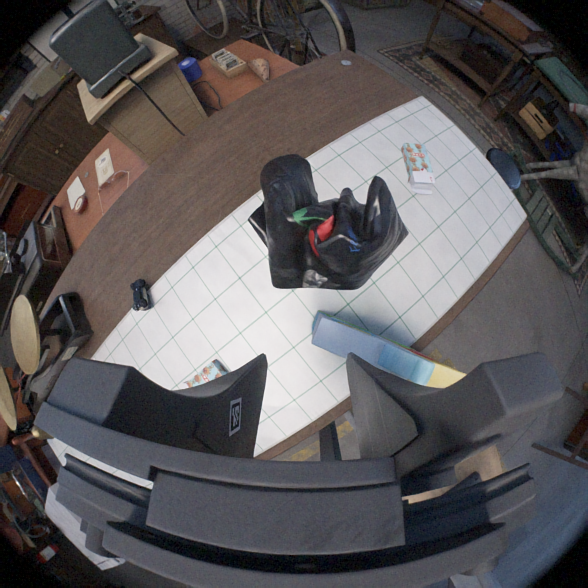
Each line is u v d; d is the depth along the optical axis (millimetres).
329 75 357
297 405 348
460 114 1172
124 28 151
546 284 1102
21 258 419
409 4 1173
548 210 1044
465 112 1165
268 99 365
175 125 443
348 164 350
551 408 1061
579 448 638
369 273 319
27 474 568
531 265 1118
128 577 1331
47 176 1045
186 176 372
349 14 1257
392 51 1214
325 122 355
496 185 327
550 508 951
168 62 276
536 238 1115
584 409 997
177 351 364
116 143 571
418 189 339
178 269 366
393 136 345
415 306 338
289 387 349
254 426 110
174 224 370
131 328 372
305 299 350
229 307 358
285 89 363
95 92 228
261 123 364
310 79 360
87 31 108
